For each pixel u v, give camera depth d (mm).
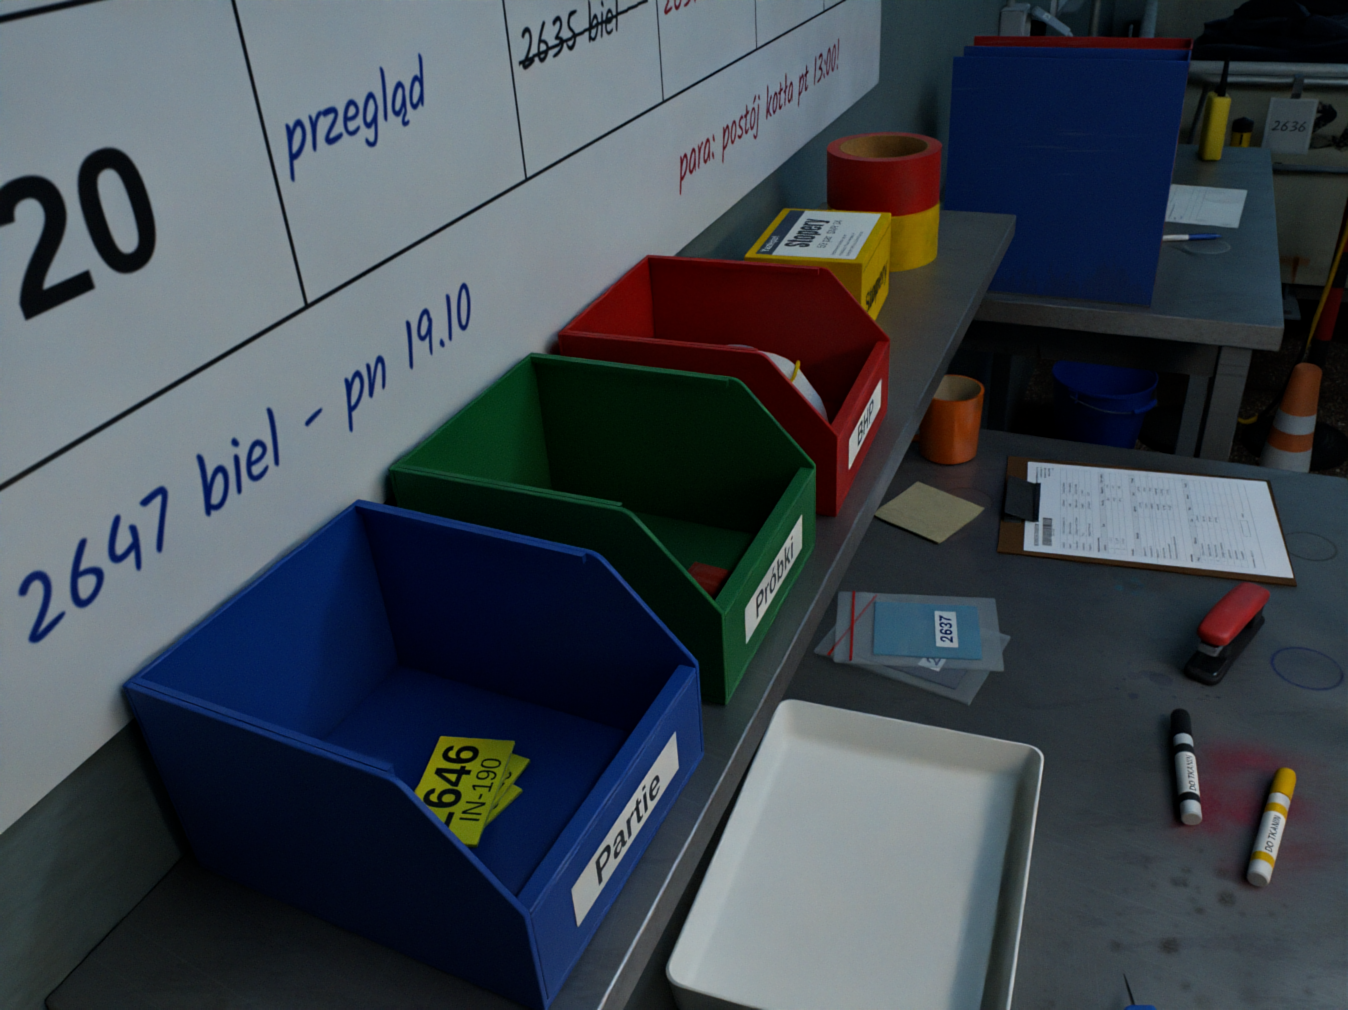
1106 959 843
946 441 1457
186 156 404
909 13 1391
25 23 338
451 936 396
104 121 370
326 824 394
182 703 399
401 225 526
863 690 1119
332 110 470
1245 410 3390
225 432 445
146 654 426
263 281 450
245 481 460
